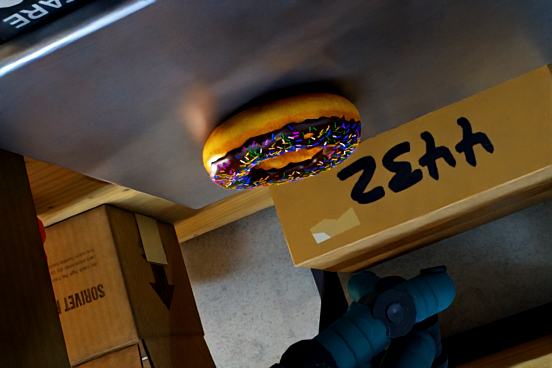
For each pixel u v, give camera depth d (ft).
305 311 2.754
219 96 1.254
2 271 1.315
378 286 0.930
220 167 1.347
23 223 1.428
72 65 0.993
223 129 1.319
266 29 1.078
